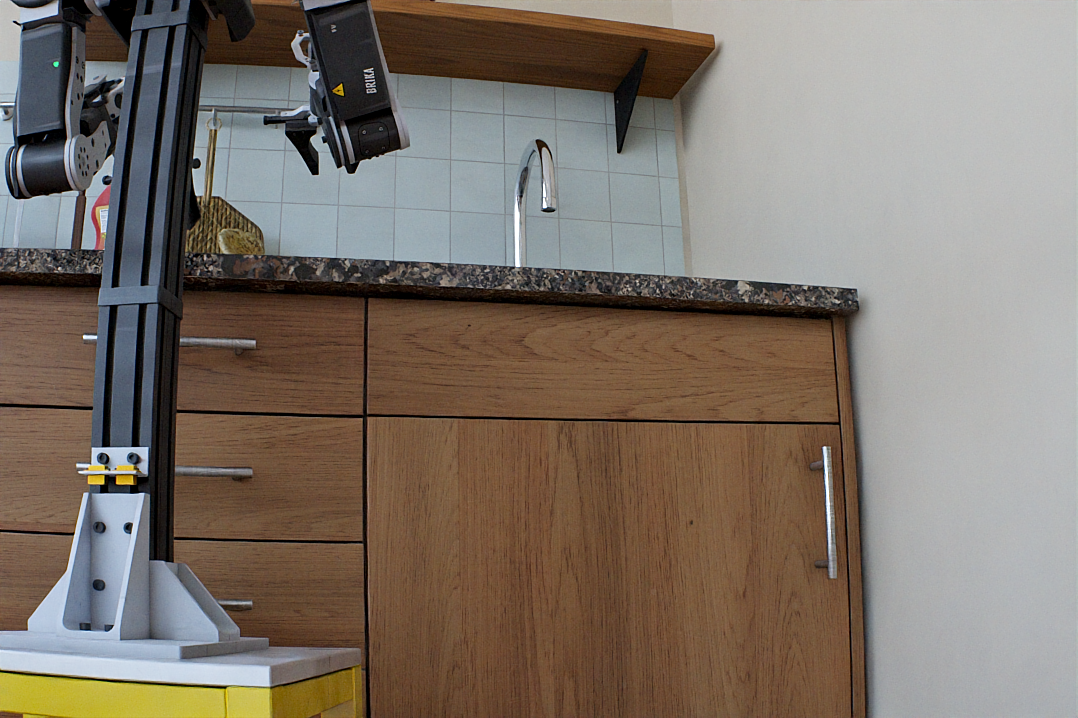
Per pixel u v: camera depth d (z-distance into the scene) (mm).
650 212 2020
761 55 1742
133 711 710
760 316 1407
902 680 1283
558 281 1301
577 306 1345
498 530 1258
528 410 1299
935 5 1244
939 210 1252
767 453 1368
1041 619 1033
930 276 1272
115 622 803
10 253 1136
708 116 1962
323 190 1866
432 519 1241
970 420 1184
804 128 1597
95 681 716
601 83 2018
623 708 1250
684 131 2077
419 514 1239
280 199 1843
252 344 1187
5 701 713
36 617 866
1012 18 1095
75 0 1031
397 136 1134
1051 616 1017
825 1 1523
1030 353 1080
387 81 1102
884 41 1367
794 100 1628
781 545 1346
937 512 1239
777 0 1680
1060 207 1030
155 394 912
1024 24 1074
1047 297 1053
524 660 1233
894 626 1313
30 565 1108
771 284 1376
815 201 1564
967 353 1194
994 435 1138
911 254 1314
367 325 1275
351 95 1089
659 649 1277
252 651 914
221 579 1164
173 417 955
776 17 1685
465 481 1261
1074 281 1010
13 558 1104
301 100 1891
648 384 1346
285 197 1846
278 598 1176
